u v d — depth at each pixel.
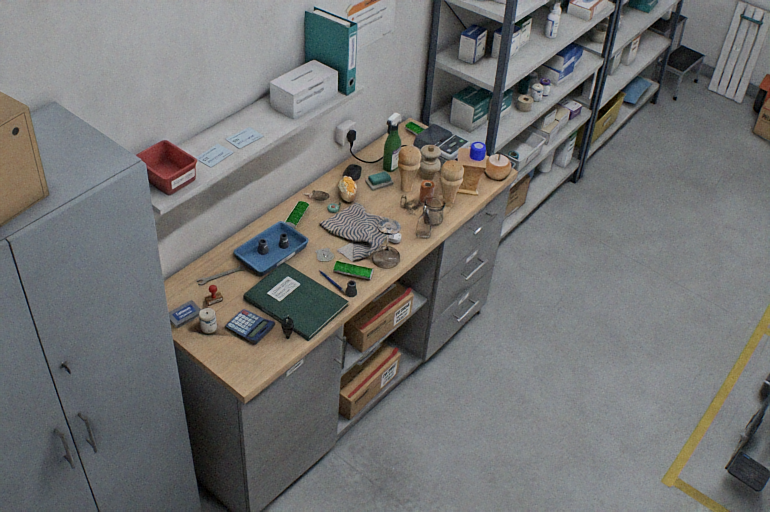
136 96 2.487
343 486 3.267
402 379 3.662
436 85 3.801
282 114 2.833
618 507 3.092
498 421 3.473
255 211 3.205
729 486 3.106
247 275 2.970
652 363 3.659
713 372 3.585
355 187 3.249
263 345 2.712
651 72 5.701
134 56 2.408
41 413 2.139
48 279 1.943
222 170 2.599
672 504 3.074
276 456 2.974
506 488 3.210
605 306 3.961
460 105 3.679
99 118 2.419
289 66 2.953
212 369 2.640
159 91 2.547
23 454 2.159
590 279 4.113
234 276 2.969
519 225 4.462
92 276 2.050
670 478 3.170
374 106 3.488
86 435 2.327
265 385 2.612
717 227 4.372
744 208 4.489
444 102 3.933
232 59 2.721
